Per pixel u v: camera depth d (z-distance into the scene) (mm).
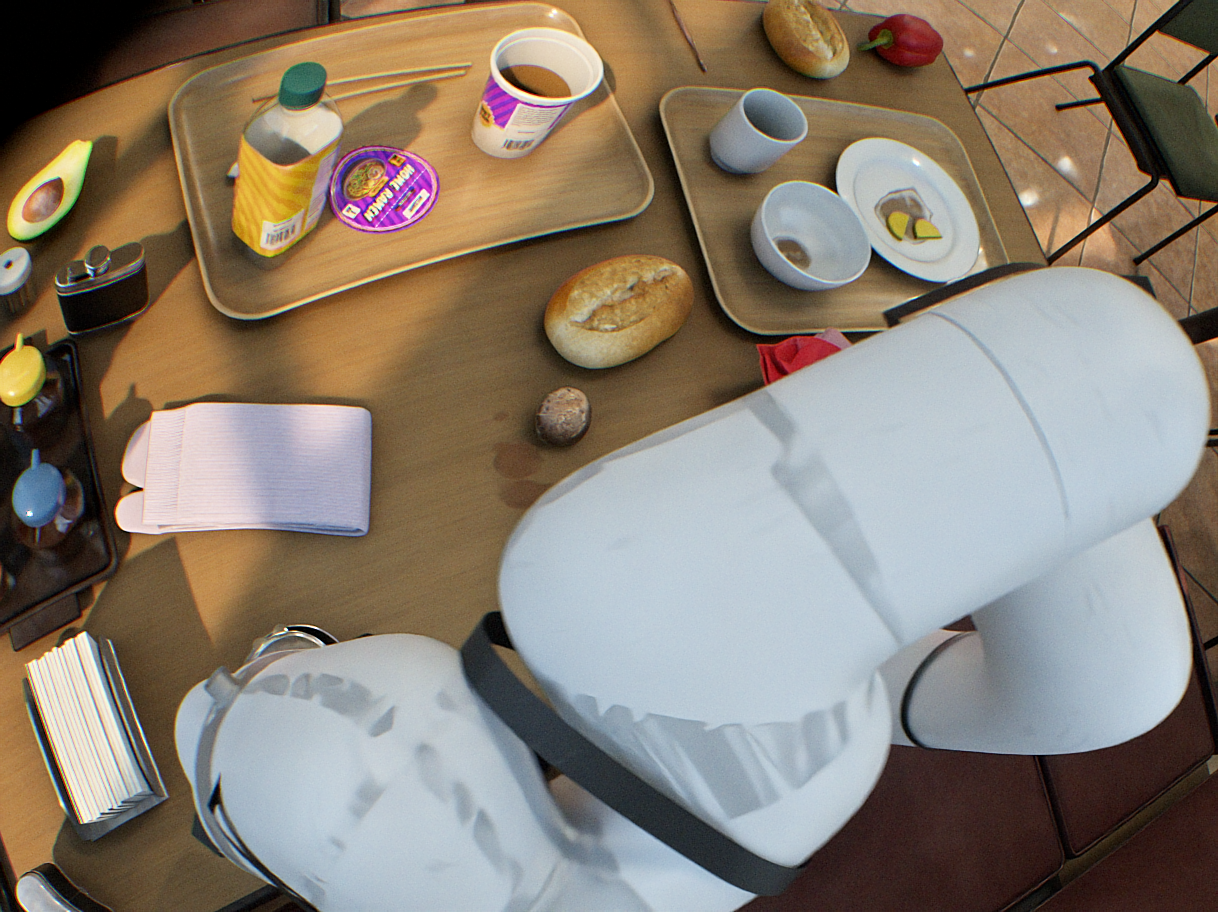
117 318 469
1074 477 213
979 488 210
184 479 519
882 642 232
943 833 1265
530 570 213
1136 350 203
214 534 549
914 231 846
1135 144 1601
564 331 641
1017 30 1998
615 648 212
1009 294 212
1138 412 207
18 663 473
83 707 434
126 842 526
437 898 229
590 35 657
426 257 603
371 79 552
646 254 711
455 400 637
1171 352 204
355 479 587
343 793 206
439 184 603
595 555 207
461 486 645
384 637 233
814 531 208
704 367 746
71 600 480
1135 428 209
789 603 213
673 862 255
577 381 688
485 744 230
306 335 568
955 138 876
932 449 206
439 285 620
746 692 222
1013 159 1953
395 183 583
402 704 215
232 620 562
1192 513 2287
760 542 207
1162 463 218
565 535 209
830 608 217
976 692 384
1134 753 1463
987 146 927
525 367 664
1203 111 1690
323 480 575
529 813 250
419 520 630
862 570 214
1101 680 322
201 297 517
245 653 569
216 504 534
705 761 232
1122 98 1572
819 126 794
